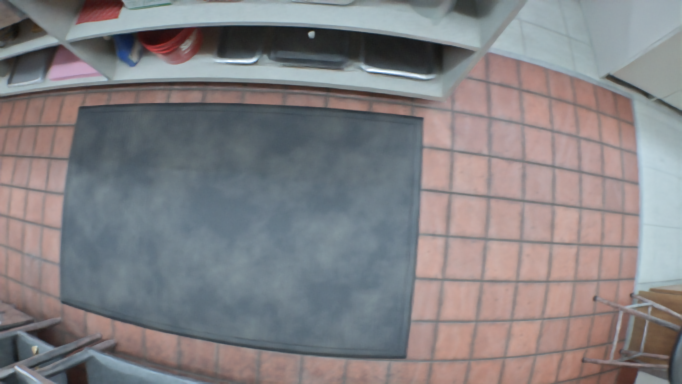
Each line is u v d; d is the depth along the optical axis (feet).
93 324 4.043
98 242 4.137
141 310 4.067
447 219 4.307
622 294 4.247
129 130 4.298
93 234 4.145
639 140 4.511
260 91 4.418
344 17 2.802
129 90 4.393
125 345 4.034
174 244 4.168
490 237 4.294
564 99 4.525
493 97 4.482
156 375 3.392
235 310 4.109
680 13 2.305
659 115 4.599
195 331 4.066
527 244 4.295
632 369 3.799
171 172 4.255
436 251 4.263
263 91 4.419
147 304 4.079
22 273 4.067
